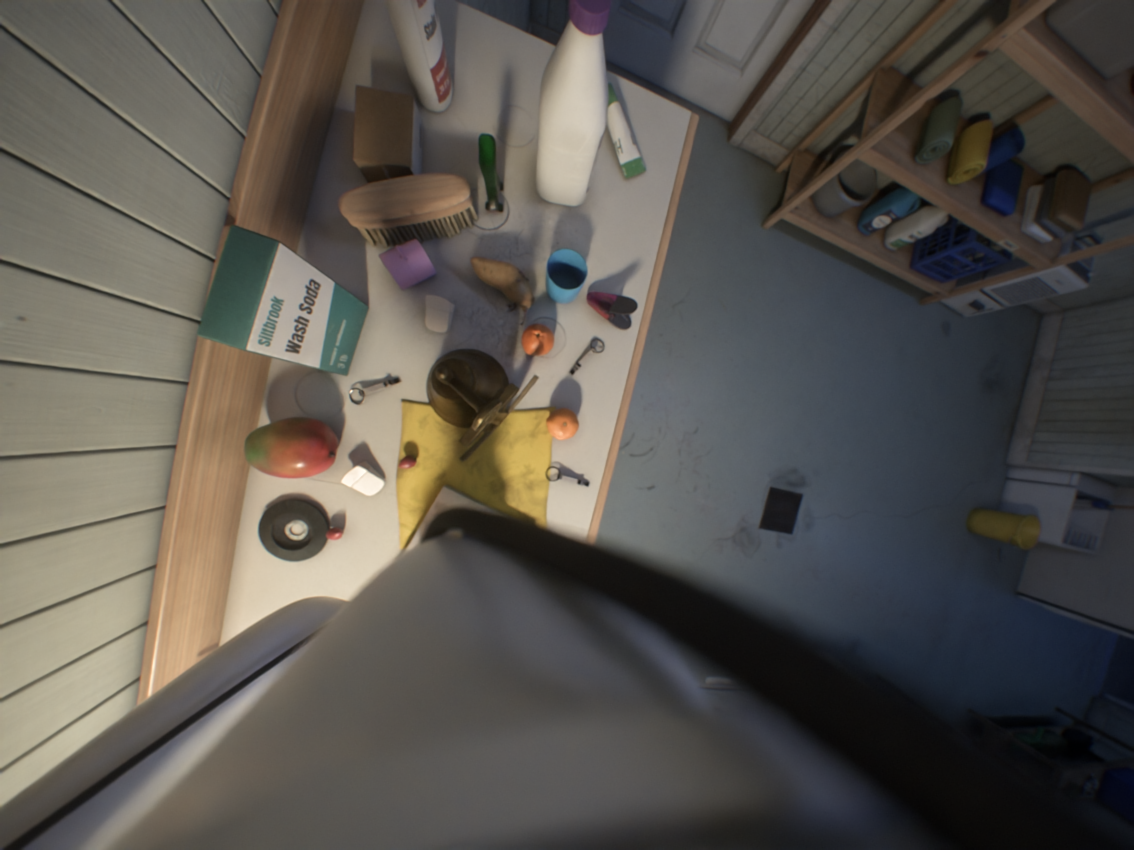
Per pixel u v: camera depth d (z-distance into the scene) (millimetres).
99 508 270
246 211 327
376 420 445
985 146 1028
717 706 1194
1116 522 1850
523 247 466
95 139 215
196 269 306
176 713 123
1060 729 2191
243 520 419
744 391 1576
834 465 1730
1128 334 1659
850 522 1788
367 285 429
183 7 240
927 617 1998
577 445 506
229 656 152
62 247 213
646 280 508
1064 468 1780
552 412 461
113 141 224
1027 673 2303
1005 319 1935
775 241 1550
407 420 452
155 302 278
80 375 239
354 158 374
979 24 891
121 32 212
